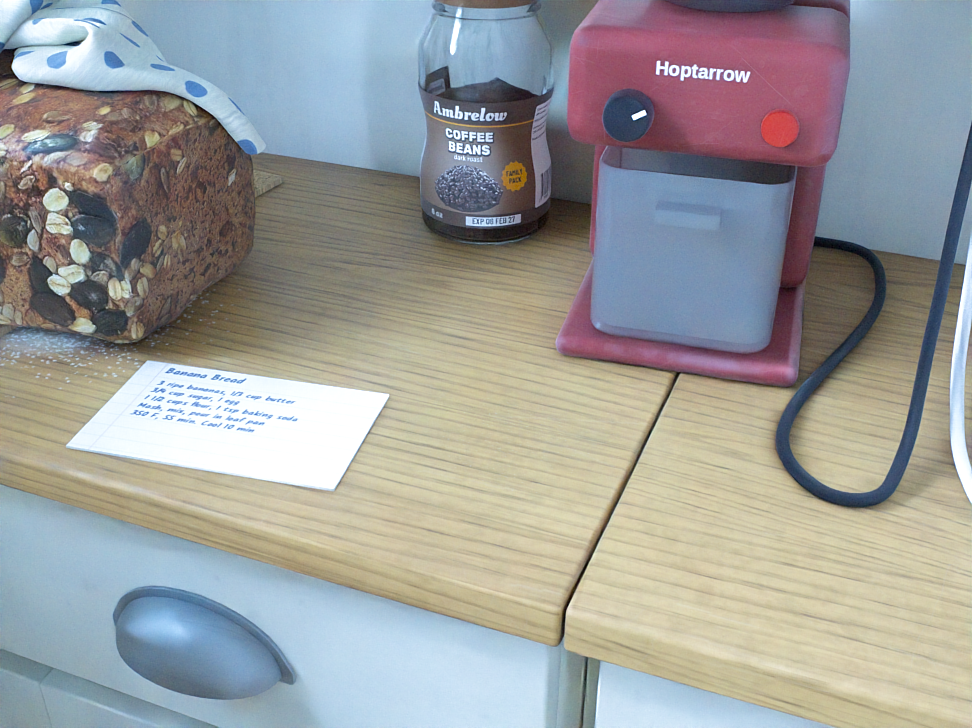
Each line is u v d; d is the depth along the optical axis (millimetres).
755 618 414
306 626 512
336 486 481
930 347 506
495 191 661
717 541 451
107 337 562
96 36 537
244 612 524
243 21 777
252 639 525
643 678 448
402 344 583
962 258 670
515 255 673
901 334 594
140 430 514
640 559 442
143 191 530
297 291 633
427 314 611
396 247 682
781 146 483
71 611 579
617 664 421
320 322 603
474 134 648
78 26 542
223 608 525
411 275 650
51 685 626
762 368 545
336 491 478
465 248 681
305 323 602
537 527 458
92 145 517
